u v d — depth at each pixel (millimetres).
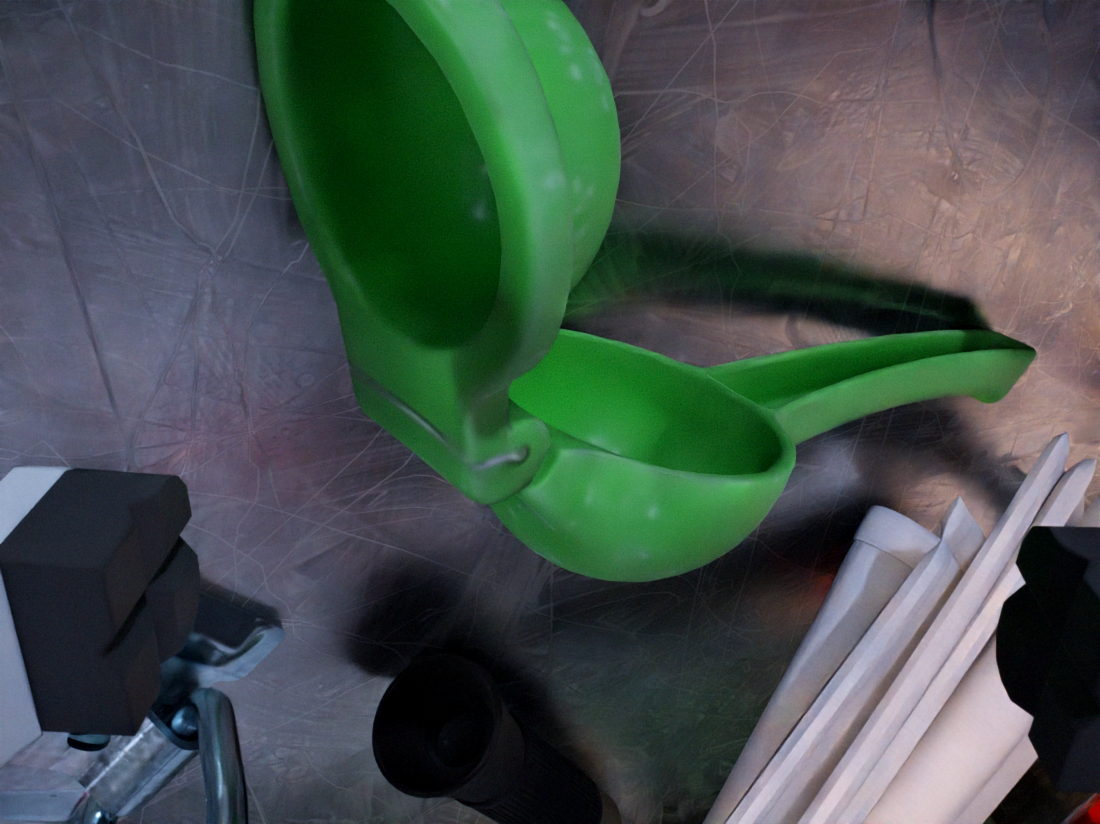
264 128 150
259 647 229
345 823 312
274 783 278
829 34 186
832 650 304
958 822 330
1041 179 246
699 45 175
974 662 300
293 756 272
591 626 298
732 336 234
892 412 291
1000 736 284
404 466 214
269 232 162
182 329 167
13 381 160
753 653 364
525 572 263
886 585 306
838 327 250
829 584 353
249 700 246
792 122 197
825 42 187
